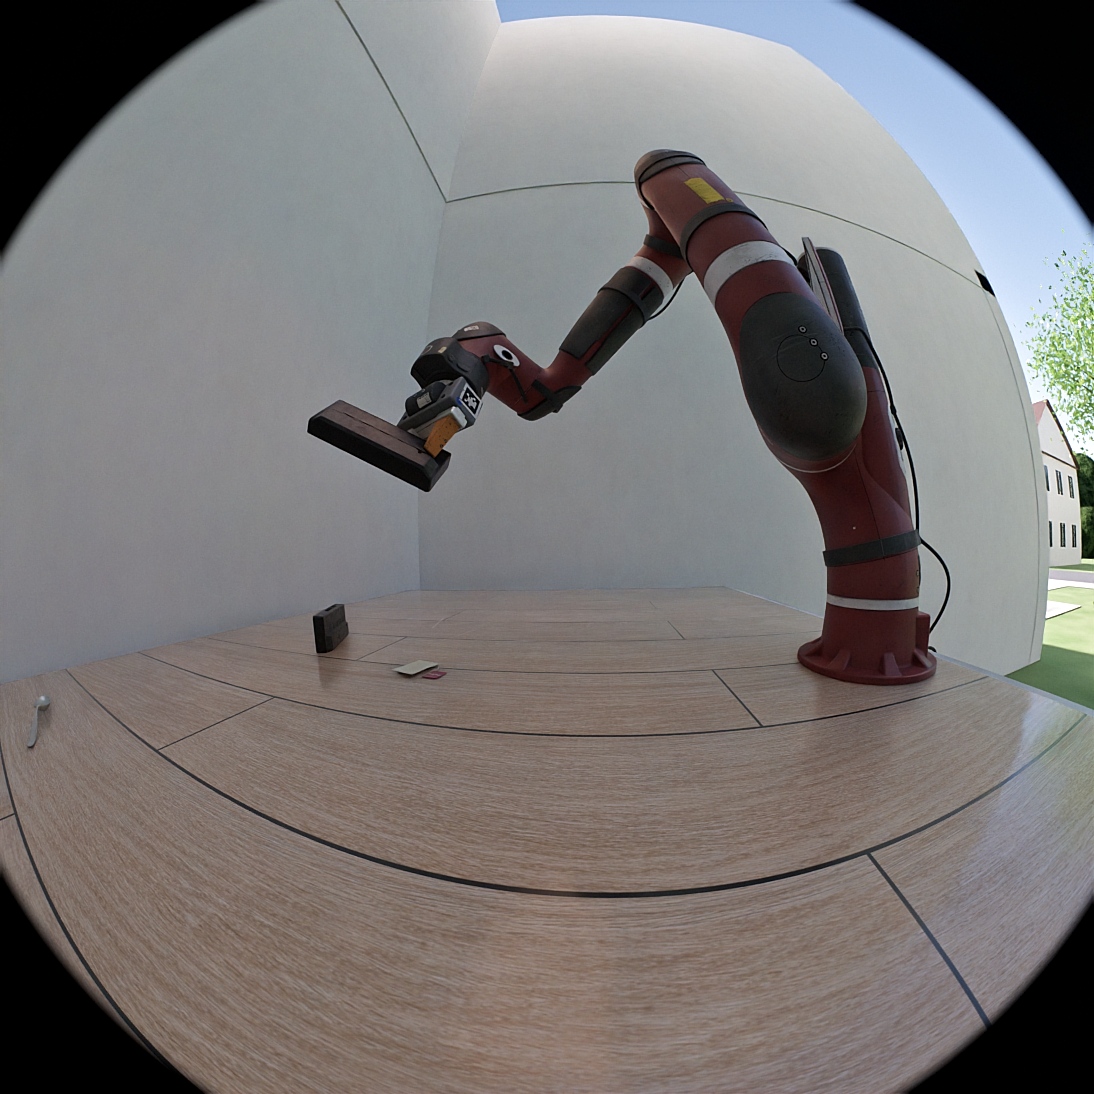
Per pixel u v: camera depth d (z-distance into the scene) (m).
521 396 0.547
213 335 0.548
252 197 0.470
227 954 0.054
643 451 1.661
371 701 0.362
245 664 0.436
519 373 0.526
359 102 0.611
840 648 0.380
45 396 0.164
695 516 1.648
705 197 0.267
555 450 1.703
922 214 1.231
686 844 0.160
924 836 0.102
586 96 1.522
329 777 0.214
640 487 1.670
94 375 0.267
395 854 0.152
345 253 0.962
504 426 1.724
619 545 1.691
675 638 0.626
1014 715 0.151
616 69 1.450
